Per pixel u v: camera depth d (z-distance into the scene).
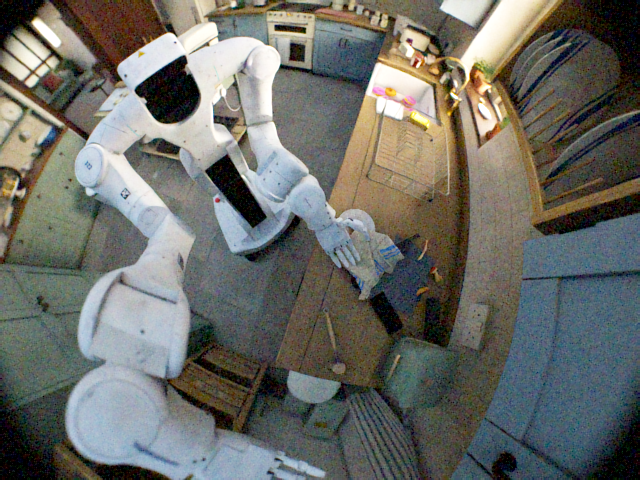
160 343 0.106
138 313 0.104
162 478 0.240
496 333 0.383
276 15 1.271
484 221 0.596
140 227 0.308
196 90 0.307
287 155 0.349
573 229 0.107
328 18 1.229
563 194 0.153
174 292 0.155
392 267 0.663
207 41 0.709
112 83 1.609
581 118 0.164
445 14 1.013
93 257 1.300
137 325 0.098
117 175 0.248
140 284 0.133
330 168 1.775
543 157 0.326
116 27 0.702
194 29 0.576
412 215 0.730
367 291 0.610
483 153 0.651
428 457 0.319
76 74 1.809
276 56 0.340
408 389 0.397
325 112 1.944
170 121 0.314
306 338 0.595
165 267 0.189
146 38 1.090
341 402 0.954
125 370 0.071
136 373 0.076
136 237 1.440
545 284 0.135
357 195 0.724
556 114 0.206
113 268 1.326
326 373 0.570
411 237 0.638
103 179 0.225
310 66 1.965
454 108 0.863
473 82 0.820
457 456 0.245
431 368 0.415
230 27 1.414
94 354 0.061
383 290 0.650
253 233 1.278
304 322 0.607
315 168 1.761
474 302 0.530
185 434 0.075
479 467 0.084
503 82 0.294
